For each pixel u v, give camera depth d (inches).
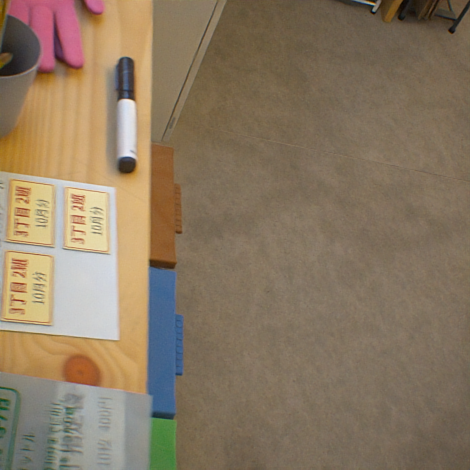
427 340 96.27
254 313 90.98
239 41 114.93
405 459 86.74
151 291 59.97
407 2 127.65
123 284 29.62
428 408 91.12
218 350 87.05
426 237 105.29
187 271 91.32
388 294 98.26
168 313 59.40
